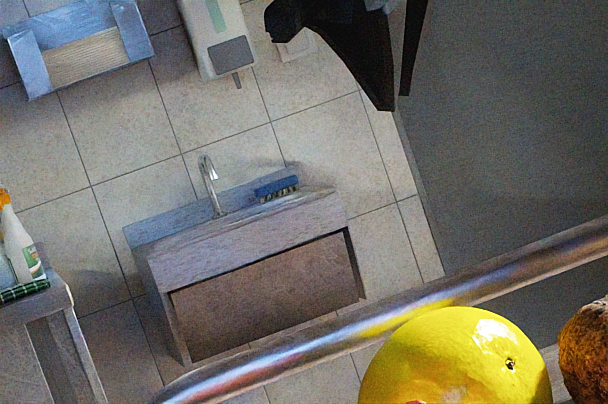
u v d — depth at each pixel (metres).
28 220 3.682
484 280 1.113
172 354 3.654
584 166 3.953
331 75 3.738
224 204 3.724
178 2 3.611
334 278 3.481
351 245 3.477
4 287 3.602
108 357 3.743
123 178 3.700
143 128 3.693
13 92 3.644
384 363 1.002
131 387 3.759
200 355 3.484
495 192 3.930
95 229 3.705
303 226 3.427
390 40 0.857
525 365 1.005
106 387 3.751
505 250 3.951
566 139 3.939
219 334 3.472
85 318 3.726
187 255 3.400
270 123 3.734
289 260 3.434
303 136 3.746
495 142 3.916
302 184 3.743
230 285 3.426
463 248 3.936
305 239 3.431
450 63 3.878
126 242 3.718
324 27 0.873
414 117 3.882
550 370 4.001
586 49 3.920
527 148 3.929
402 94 0.921
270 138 3.736
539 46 3.903
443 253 3.819
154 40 3.674
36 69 3.520
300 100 3.735
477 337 0.995
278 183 3.659
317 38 3.724
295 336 1.101
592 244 1.123
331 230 3.436
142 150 3.699
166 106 3.695
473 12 3.872
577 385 1.030
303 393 3.817
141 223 3.703
